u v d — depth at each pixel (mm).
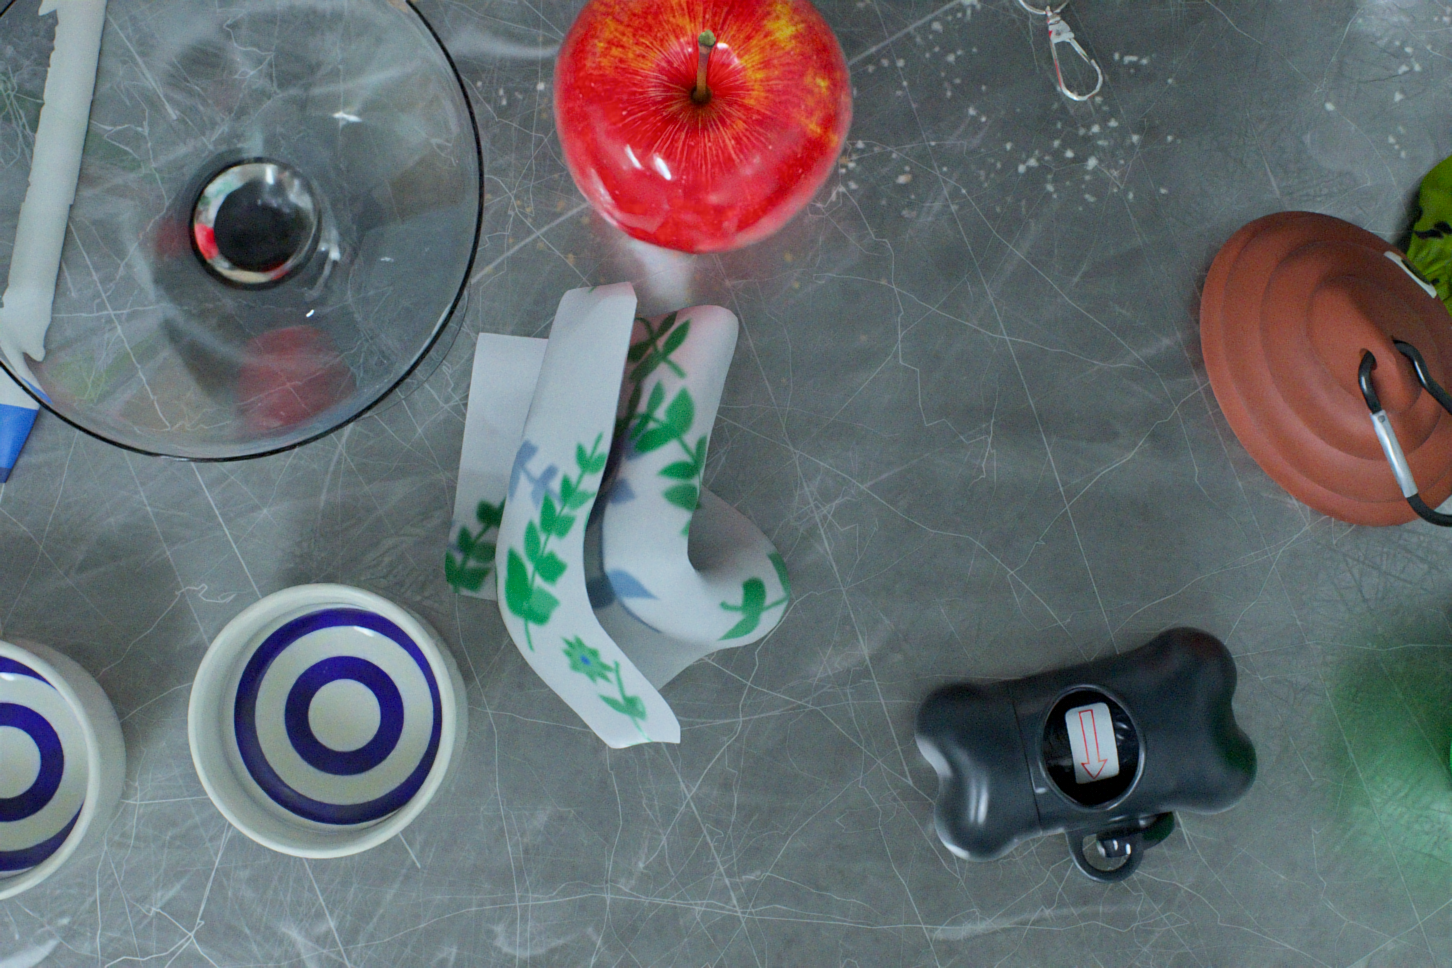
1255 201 995
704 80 930
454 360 994
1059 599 991
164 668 991
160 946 988
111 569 992
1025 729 951
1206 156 995
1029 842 989
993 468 992
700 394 956
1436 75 996
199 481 993
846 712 990
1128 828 966
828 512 992
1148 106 996
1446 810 989
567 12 997
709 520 979
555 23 997
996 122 996
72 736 984
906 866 989
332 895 989
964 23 997
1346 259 940
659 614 949
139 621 991
